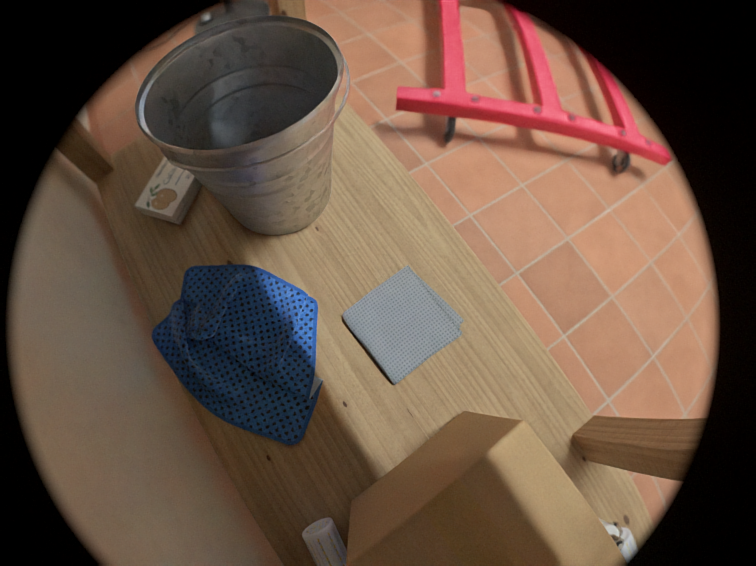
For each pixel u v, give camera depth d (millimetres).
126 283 607
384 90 912
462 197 827
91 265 510
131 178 611
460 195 828
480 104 743
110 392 392
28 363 276
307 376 514
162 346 531
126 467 342
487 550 289
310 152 403
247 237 579
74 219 520
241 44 414
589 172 856
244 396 513
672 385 718
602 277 781
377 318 534
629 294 772
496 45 979
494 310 551
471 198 827
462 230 805
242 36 402
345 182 606
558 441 502
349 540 338
